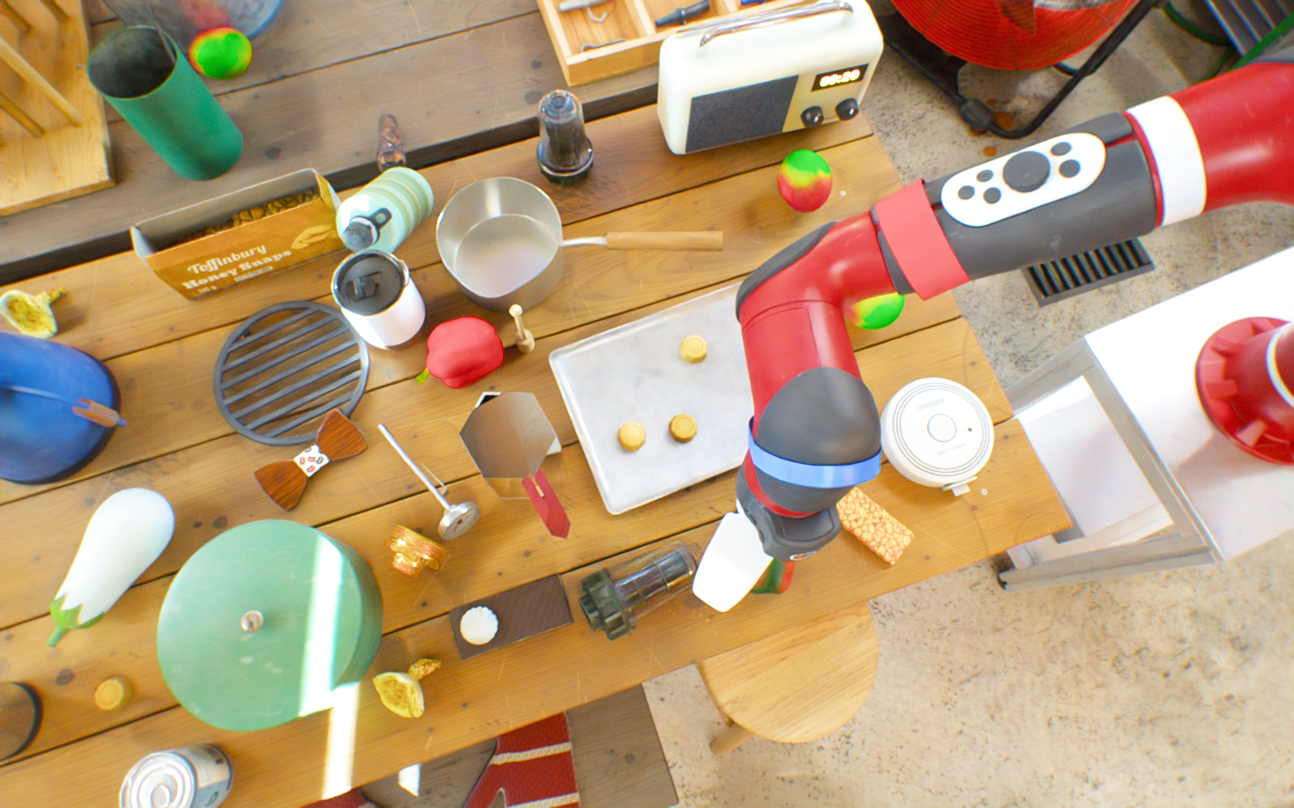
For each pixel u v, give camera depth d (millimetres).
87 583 836
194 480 927
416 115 1117
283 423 949
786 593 897
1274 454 1059
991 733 1551
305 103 1120
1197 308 1133
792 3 1123
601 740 1126
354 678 834
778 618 888
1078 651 1600
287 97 1123
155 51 984
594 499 926
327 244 991
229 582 807
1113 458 1464
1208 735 1555
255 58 1142
